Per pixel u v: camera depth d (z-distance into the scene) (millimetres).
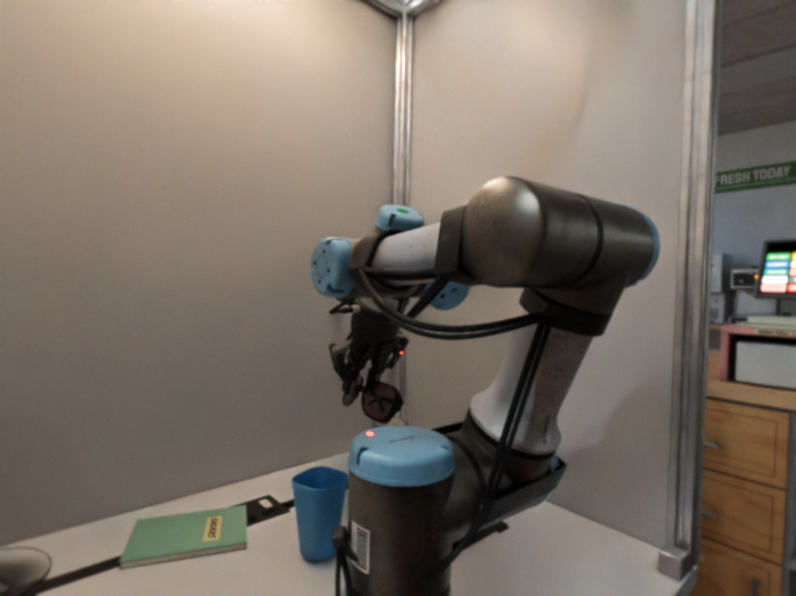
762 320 1165
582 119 700
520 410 360
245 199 782
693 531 565
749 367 1171
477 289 855
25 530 600
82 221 629
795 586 1171
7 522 588
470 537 363
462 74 883
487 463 399
